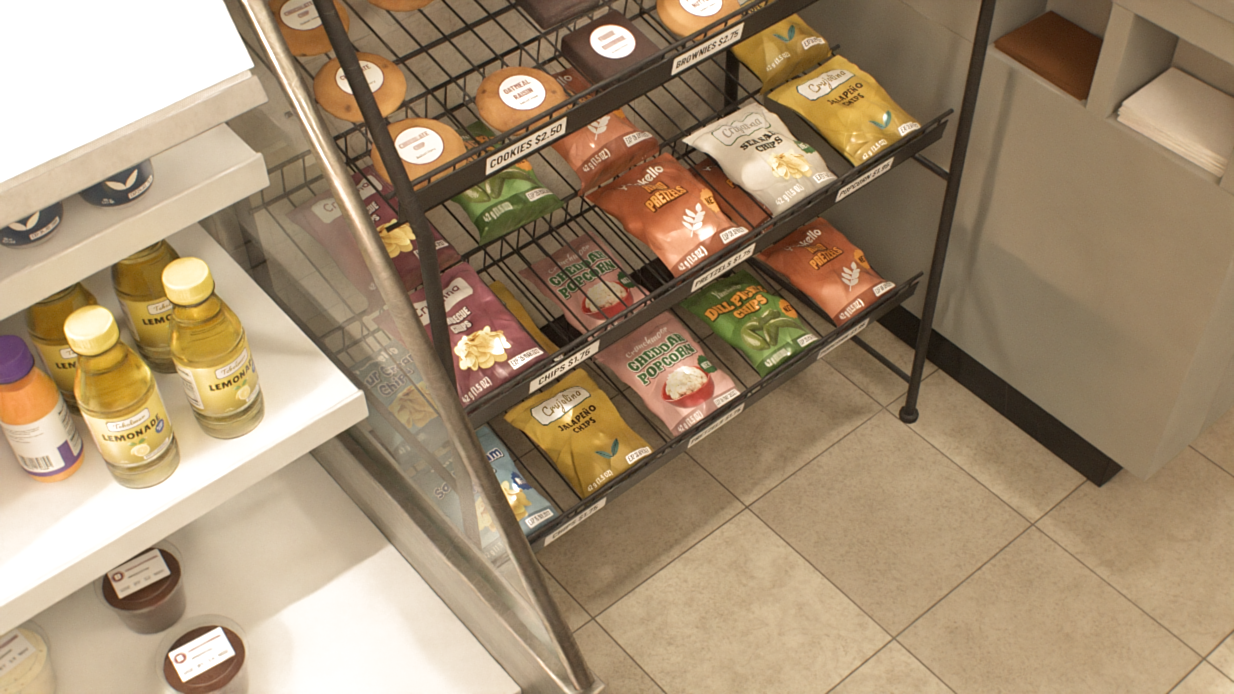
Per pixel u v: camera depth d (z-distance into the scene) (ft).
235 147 4.307
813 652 6.877
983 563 7.192
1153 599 7.036
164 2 3.780
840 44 7.252
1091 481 7.504
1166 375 6.619
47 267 3.984
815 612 7.023
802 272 7.106
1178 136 5.964
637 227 5.913
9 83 3.605
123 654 5.054
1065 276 6.815
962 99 6.771
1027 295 7.086
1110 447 7.158
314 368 4.733
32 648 4.821
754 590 7.113
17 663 4.784
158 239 4.179
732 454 7.677
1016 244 6.969
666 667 6.839
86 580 4.296
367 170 5.955
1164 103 6.087
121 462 4.304
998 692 6.719
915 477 7.554
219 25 3.857
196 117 3.856
